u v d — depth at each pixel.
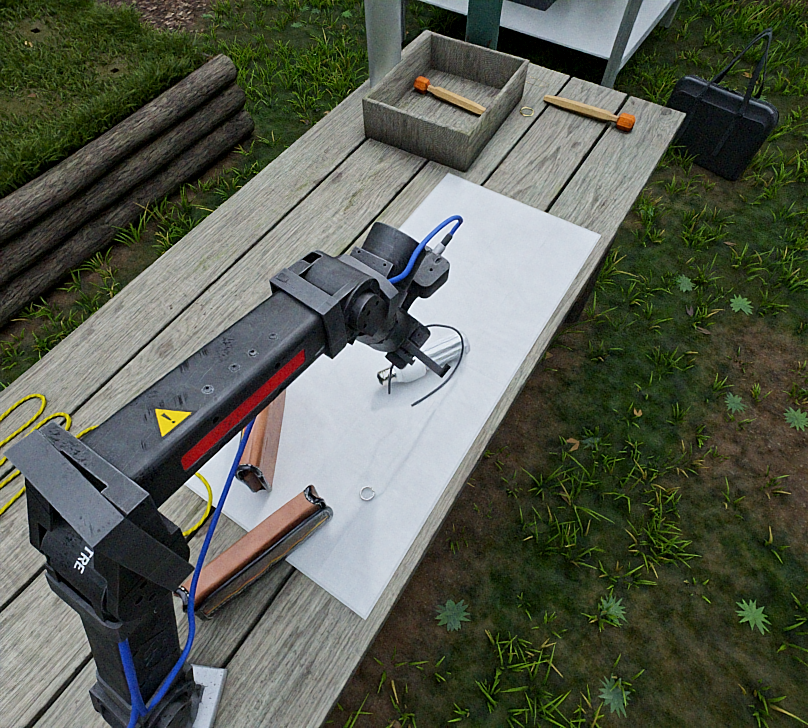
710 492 1.477
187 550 0.368
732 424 1.585
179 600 0.680
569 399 1.638
